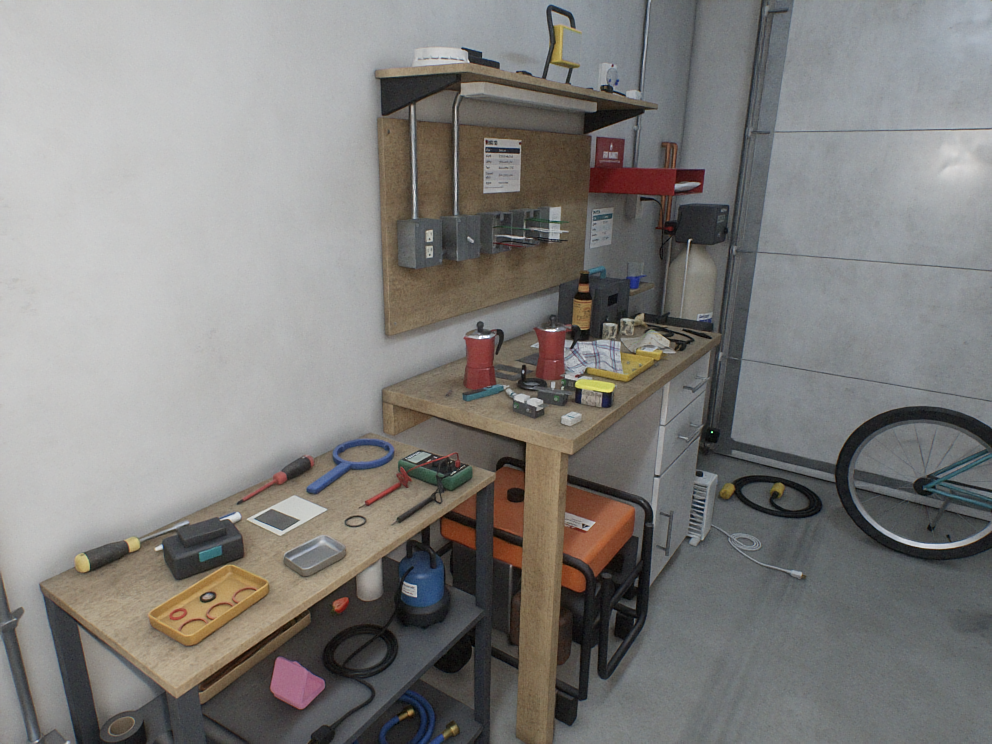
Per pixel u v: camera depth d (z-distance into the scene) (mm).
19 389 1001
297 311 1416
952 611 2267
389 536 1209
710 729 1777
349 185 1473
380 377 1681
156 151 1105
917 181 2678
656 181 2311
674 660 2019
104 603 1019
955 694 1913
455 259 1734
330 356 1522
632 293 2491
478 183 1842
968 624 2205
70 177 1005
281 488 1378
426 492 1371
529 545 1543
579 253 2452
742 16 2926
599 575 1911
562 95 1787
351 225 1500
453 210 1751
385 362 1686
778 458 3273
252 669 1358
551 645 1589
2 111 920
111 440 1133
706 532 2658
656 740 1740
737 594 2333
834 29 2709
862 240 2840
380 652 1409
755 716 1821
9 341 978
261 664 1372
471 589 1976
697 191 2561
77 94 992
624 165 2688
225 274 1255
